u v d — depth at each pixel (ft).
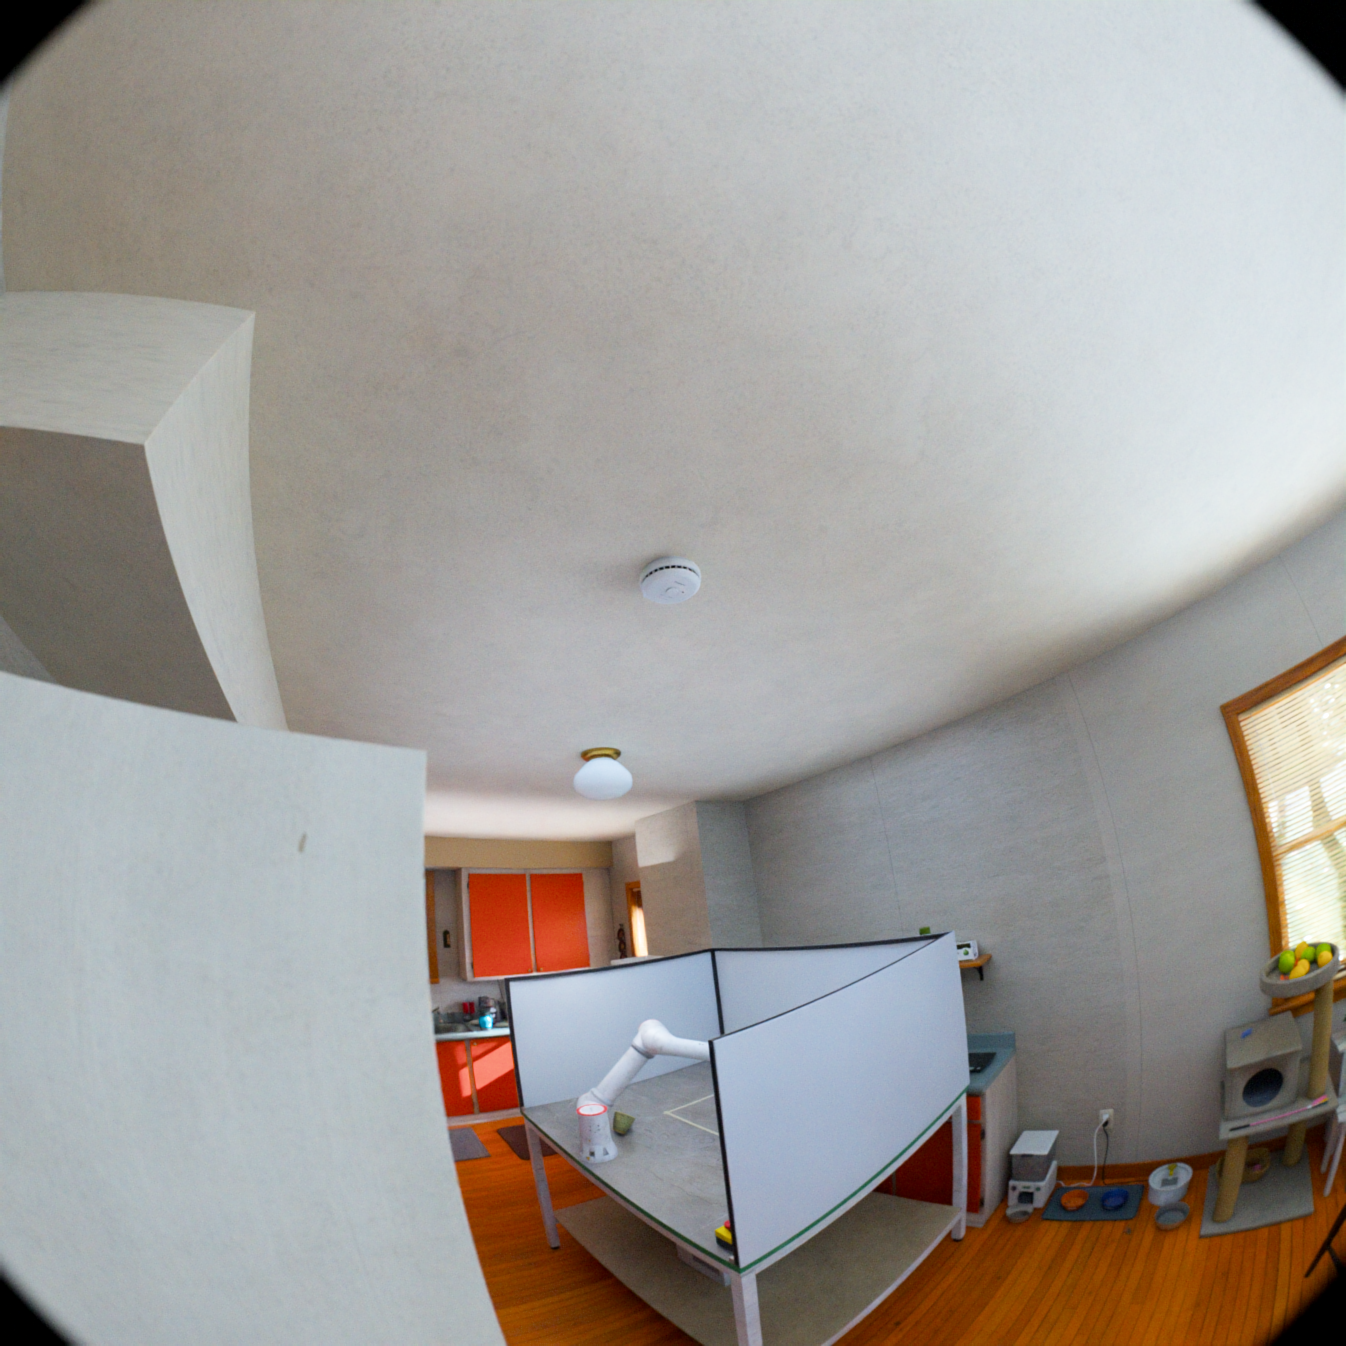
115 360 0.769
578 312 1.612
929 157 0.978
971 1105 4.502
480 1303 0.360
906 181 1.091
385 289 1.330
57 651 1.470
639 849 12.228
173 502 1.155
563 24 0.568
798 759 8.485
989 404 2.074
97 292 0.688
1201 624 4.348
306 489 2.121
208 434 1.263
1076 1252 1.929
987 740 7.112
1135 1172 2.656
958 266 1.395
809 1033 3.542
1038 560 3.451
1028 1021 5.294
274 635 3.255
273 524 2.267
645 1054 5.348
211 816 0.544
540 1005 6.830
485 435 2.102
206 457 1.320
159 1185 0.198
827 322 1.715
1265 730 3.443
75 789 0.394
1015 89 0.606
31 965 0.231
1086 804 5.547
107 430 0.746
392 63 0.549
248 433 1.694
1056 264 1.266
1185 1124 2.481
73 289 0.590
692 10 0.552
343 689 4.256
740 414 2.174
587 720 5.643
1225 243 0.740
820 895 9.273
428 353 1.644
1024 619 4.436
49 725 0.384
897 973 4.485
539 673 4.442
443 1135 0.531
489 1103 9.925
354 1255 0.320
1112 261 1.149
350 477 2.136
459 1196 0.481
